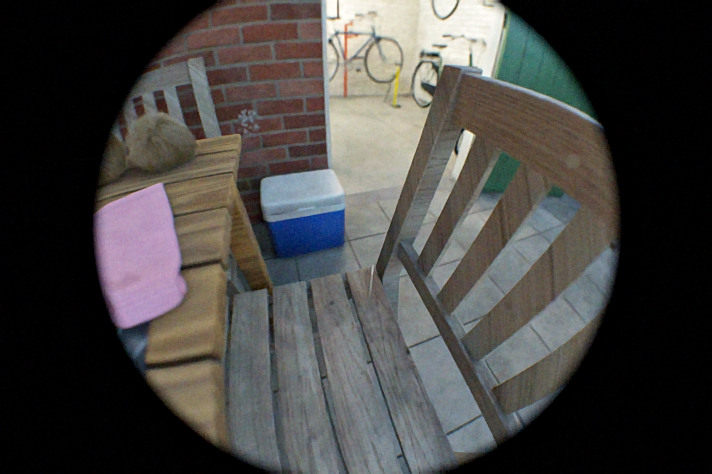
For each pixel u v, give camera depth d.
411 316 0.939
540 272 0.218
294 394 0.365
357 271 0.570
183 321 0.159
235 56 0.816
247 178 1.163
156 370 0.129
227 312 0.478
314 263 1.136
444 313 0.360
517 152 0.235
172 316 0.161
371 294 0.522
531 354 0.804
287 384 0.377
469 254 0.313
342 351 0.426
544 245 1.271
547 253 0.211
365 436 0.322
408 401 0.362
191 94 0.842
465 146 1.623
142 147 0.293
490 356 0.809
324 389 0.728
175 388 0.123
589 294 0.999
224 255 0.221
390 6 3.290
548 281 0.209
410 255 0.452
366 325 0.466
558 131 0.186
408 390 0.375
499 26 1.088
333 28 3.289
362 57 3.542
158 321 0.156
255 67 0.866
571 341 0.182
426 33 3.455
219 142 0.420
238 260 0.567
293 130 1.089
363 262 1.150
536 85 1.180
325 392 0.720
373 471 0.281
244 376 0.381
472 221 1.422
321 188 1.039
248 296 0.506
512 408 0.238
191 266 0.204
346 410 0.350
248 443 0.300
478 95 0.270
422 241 1.275
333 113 3.131
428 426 0.332
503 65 1.131
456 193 0.332
